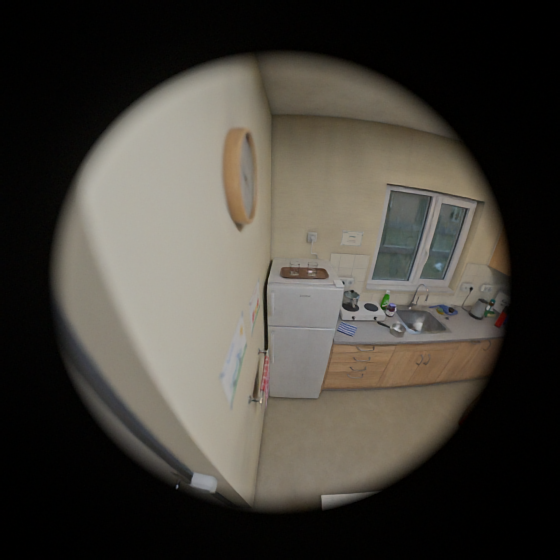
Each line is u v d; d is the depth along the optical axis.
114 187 0.153
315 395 1.892
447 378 1.857
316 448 1.490
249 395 0.930
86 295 0.169
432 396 1.864
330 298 1.328
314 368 1.682
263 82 0.855
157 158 0.209
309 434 1.611
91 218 0.133
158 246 0.234
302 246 1.838
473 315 1.802
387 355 1.681
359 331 1.671
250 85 0.605
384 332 1.651
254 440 1.142
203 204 0.359
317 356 1.605
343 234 1.757
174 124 0.228
